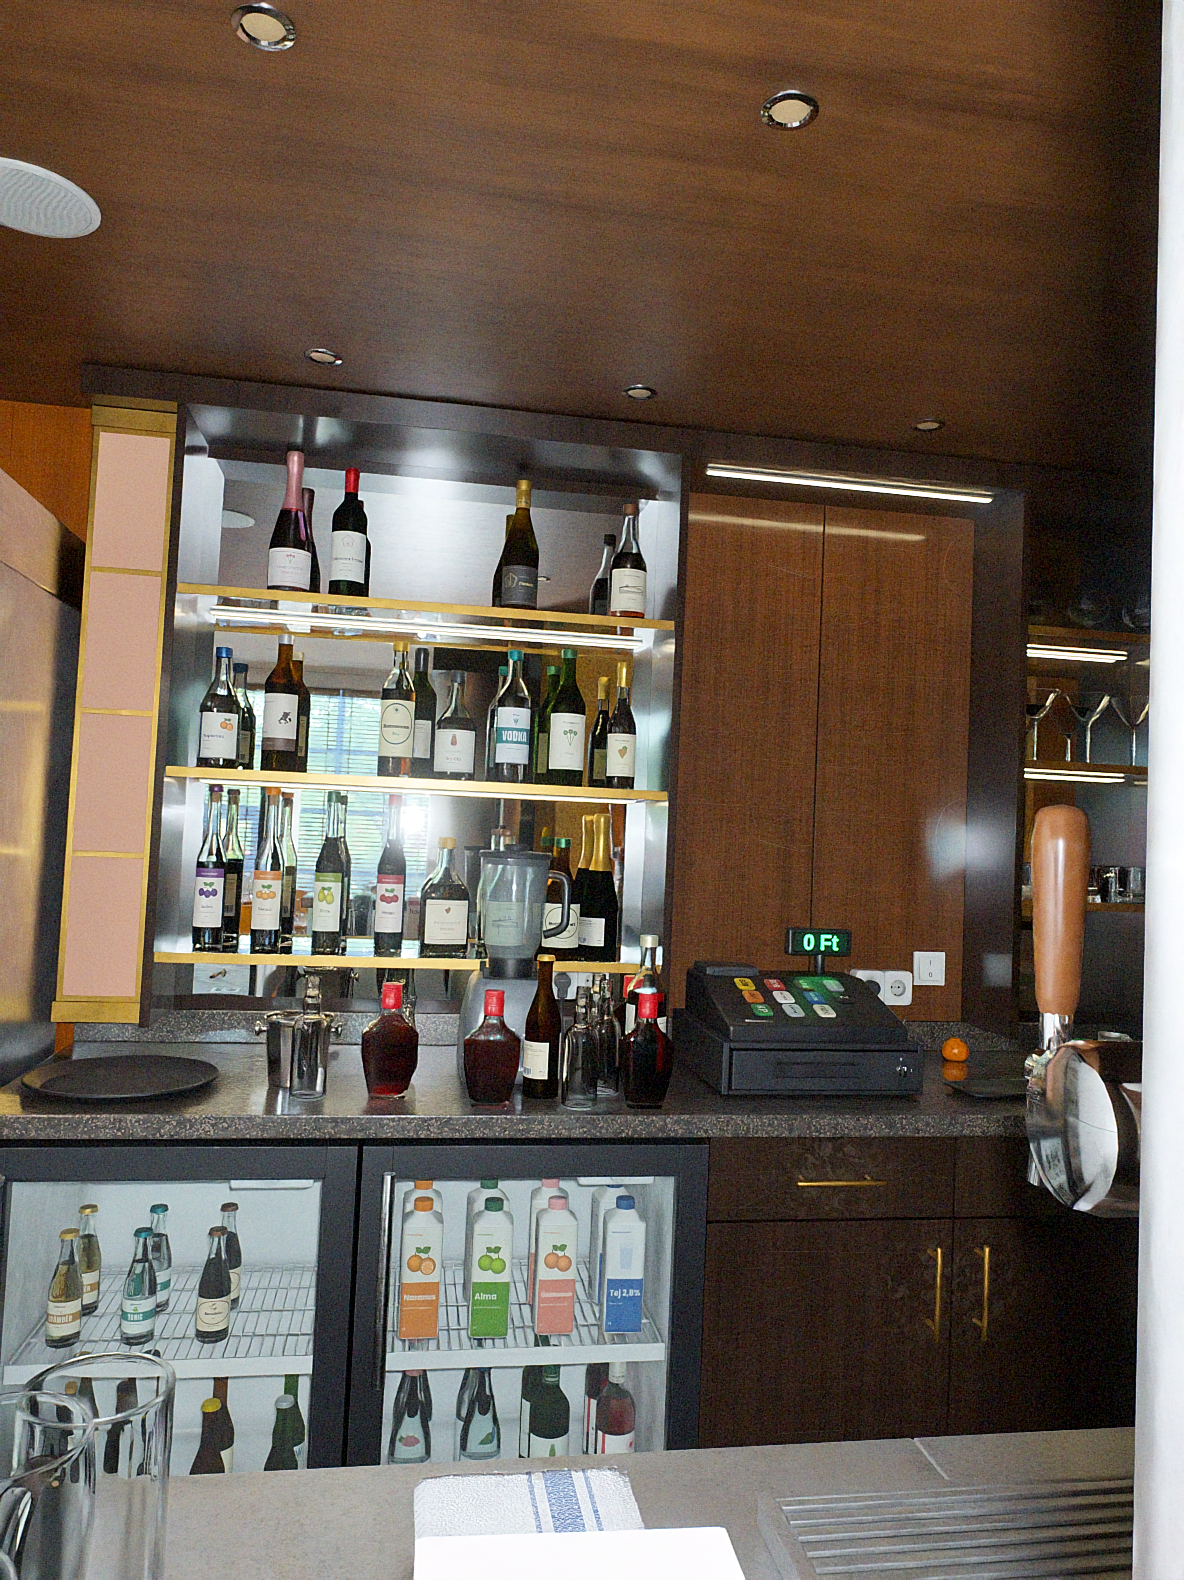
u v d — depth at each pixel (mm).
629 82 1302
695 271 1728
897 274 1710
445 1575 414
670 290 1791
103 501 2237
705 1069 2202
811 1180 1970
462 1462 846
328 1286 1818
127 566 2240
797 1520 751
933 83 1281
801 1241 2002
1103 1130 485
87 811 2208
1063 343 1916
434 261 1732
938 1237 2046
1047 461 2493
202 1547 734
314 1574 713
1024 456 2468
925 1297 2037
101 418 2236
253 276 1805
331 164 1489
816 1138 2014
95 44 1277
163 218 1642
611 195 1533
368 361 2116
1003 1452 894
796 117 1348
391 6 1198
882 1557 716
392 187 1537
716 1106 2018
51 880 2214
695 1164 1930
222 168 1509
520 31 1227
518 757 2369
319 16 1217
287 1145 1824
